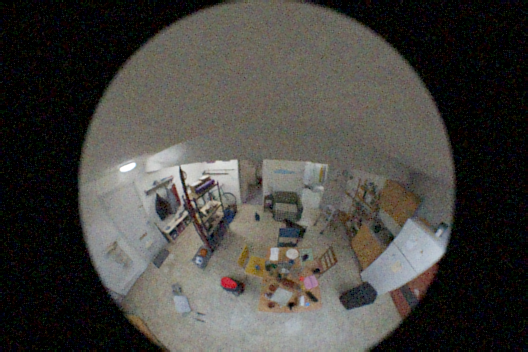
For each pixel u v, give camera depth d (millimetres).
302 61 65
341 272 1295
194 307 578
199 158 872
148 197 1302
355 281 931
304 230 2418
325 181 3321
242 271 1623
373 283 526
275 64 83
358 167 708
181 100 131
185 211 2656
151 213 1372
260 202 4322
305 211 3681
